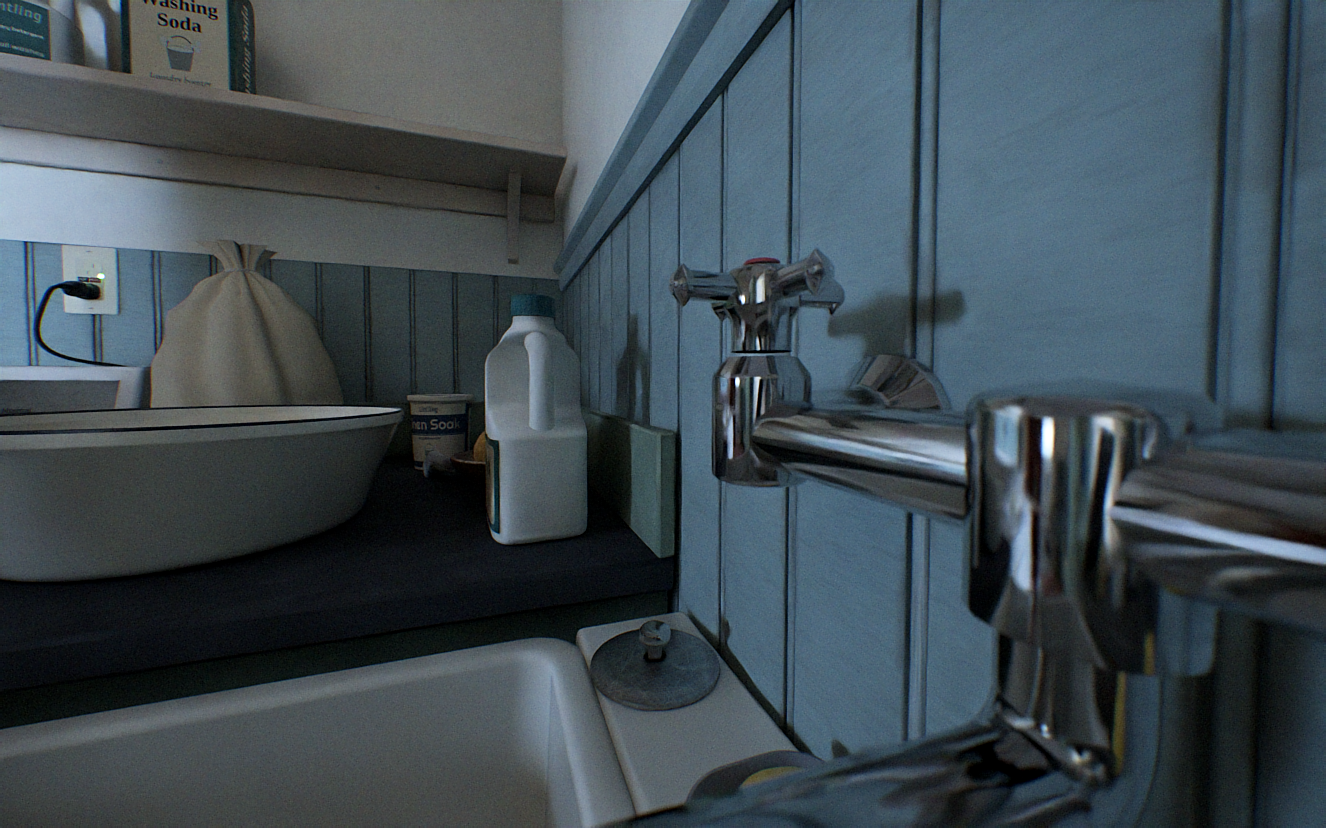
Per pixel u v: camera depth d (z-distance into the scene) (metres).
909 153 0.184
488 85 1.021
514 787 0.325
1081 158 0.130
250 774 0.277
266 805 0.280
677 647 0.325
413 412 0.820
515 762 0.326
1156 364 0.116
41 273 0.798
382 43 0.953
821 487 0.235
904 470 0.099
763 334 0.162
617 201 0.565
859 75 0.208
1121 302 0.122
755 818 0.060
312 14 0.912
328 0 0.920
